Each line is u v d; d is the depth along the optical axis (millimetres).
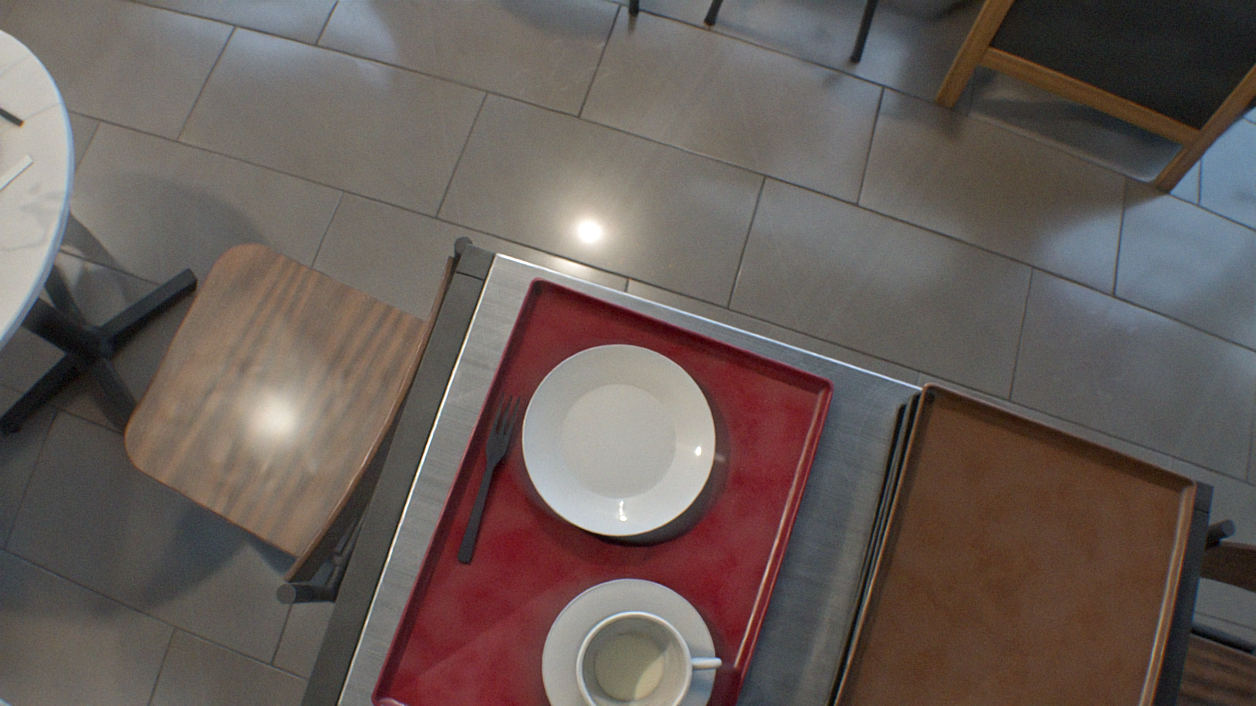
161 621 1684
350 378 1358
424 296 1868
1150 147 2031
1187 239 1973
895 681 759
